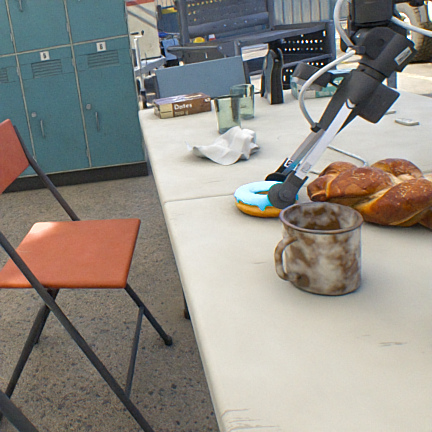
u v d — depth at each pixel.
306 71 0.710
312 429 0.380
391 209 0.634
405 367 0.424
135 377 1.482
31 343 1.271
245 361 0.463
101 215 2.753
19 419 0.727
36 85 3.200
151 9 6.187
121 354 1.593
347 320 0.495
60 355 1.639
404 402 0.390
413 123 1.061
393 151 0.932
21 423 0.727
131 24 6.261
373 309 0.504
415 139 0.976
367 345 0.457
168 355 1.551
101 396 1.430
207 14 2.705
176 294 1.873
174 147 1.210
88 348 1.207
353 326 0.485
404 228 0.650
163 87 2.164
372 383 0.413
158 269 2.076
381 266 0.575
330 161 0.936
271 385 0.430
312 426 0.383
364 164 0.880
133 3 6.195
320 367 0.440
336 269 0.526
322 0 11.621
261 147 1.093
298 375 0.435
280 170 0.818
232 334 0.503
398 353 0.441
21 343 1.739
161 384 1.436
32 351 1.685
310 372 0.437
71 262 1.292
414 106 1.206
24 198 3.258
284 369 0.445
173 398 1.377
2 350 1.718
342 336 0.474
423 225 0.649
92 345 1.662
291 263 0.559
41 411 1.413
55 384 1.510
